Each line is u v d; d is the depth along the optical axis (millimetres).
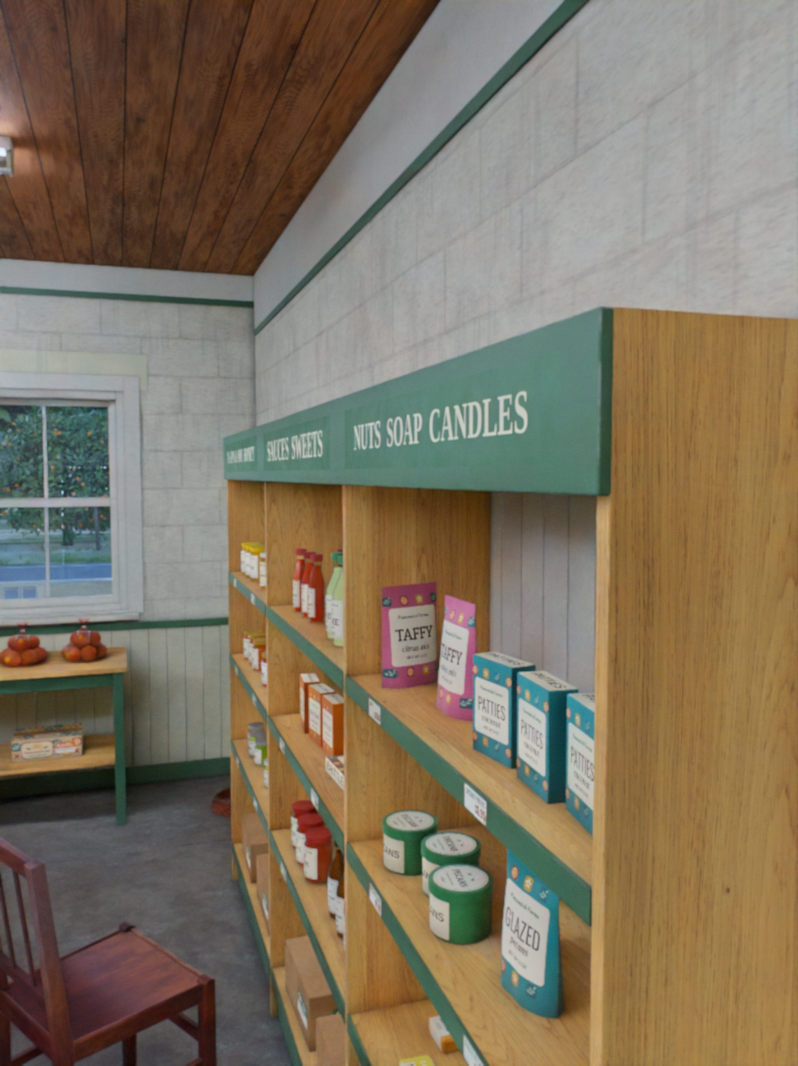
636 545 795
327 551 2677
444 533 1764
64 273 4494
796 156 985
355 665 1723
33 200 3471
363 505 1708
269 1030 2647
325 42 2205
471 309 1889
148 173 3162
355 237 2780
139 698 4734
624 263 1320
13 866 1884
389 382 1365
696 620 820
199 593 4811
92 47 2229
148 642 4742
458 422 1091
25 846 3961
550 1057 1098
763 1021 874
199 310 4720
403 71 2271
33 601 4606
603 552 794
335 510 2677
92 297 4541
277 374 4172
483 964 1307
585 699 999
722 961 853
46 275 4468
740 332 816
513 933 1236
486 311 1814
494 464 990
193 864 3775
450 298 2006
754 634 842
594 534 1405
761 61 1034
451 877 1406
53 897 3482
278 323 4118
